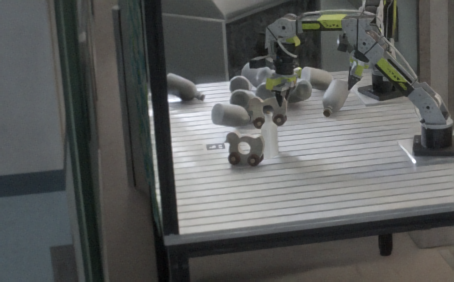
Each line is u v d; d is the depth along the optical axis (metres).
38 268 1.862
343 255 4.323
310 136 3.403
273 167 3.152
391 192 2.949
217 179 3.072
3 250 1.838
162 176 2.662
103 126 5.942
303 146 3.317
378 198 2.911
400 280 4.101
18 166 1.804
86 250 2.207
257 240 2.792
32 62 1.762
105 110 6.218
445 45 4.148
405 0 4.260
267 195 2.952
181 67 4.604
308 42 5.026
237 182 3.047
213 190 2.993
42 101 1.784
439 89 4.193
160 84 2.606
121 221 4.692
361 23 3.160
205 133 3.457
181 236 2.722
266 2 4.676
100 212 4.485
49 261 1.864
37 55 1.761
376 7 3.503
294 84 3.327
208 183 3.052
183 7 4.529
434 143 3.190
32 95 1.777
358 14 3.218
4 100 1.768
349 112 3.623
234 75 4.553
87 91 3.477
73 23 3.147
